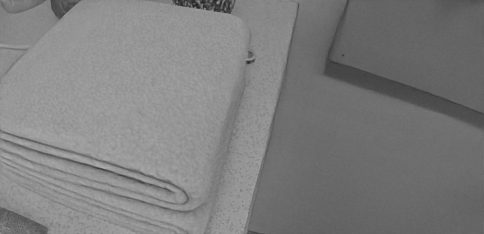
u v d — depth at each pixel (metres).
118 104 0.167
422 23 0.438
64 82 0.171
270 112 0.308
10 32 0.342
